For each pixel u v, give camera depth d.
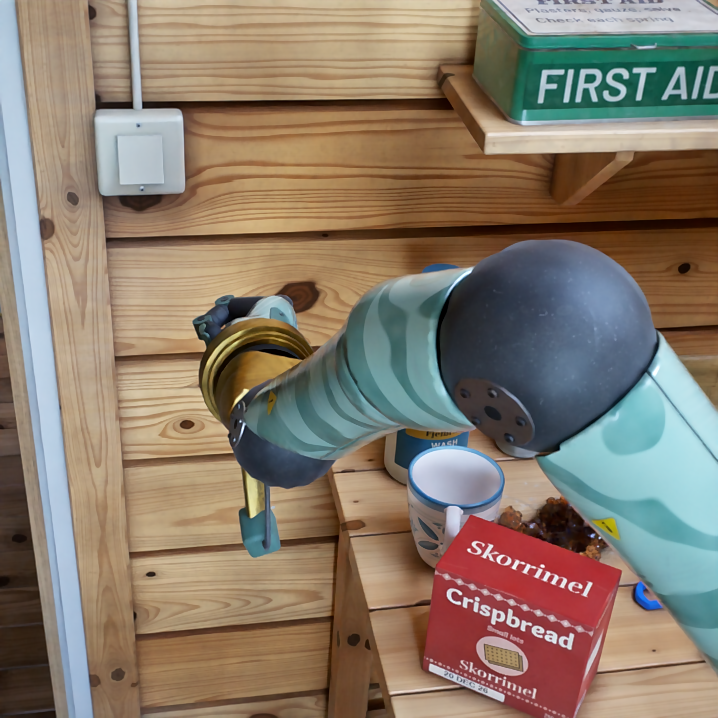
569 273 0.370
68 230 1.114
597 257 0.381
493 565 0.943
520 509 1.195
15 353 1.327
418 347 0.404
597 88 0.977
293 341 0.630
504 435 0.387
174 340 1.219
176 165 1.084
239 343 0.621
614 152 1.030
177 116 1.060
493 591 0.923
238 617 1.466
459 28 1.084
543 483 1.232
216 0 1.029
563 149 0.983
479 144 0.981
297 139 1.117
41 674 1.885
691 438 0.380
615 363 0.367
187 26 1.037
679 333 1.342
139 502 1.333
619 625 1.067
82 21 1.006
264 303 0.696
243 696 1.552
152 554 1.386
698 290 1.308
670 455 0.378
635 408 0.372
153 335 1.211
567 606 0.909
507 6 1.009
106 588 1.382
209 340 0.717
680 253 1.275
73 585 1.377
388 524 1.164
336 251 1.194
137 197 1.121
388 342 0.418
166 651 1.477
